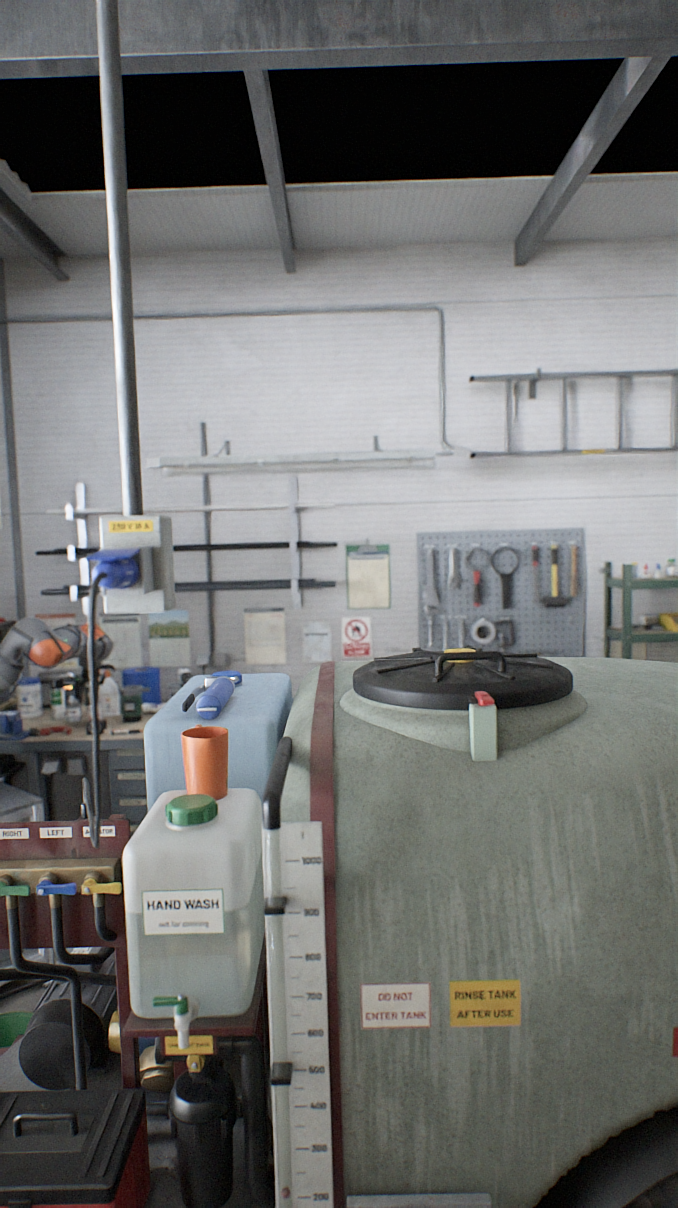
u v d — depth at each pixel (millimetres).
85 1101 1445
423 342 3938
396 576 4045
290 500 3810
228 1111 1358
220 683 1903
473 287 3913
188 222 3534
